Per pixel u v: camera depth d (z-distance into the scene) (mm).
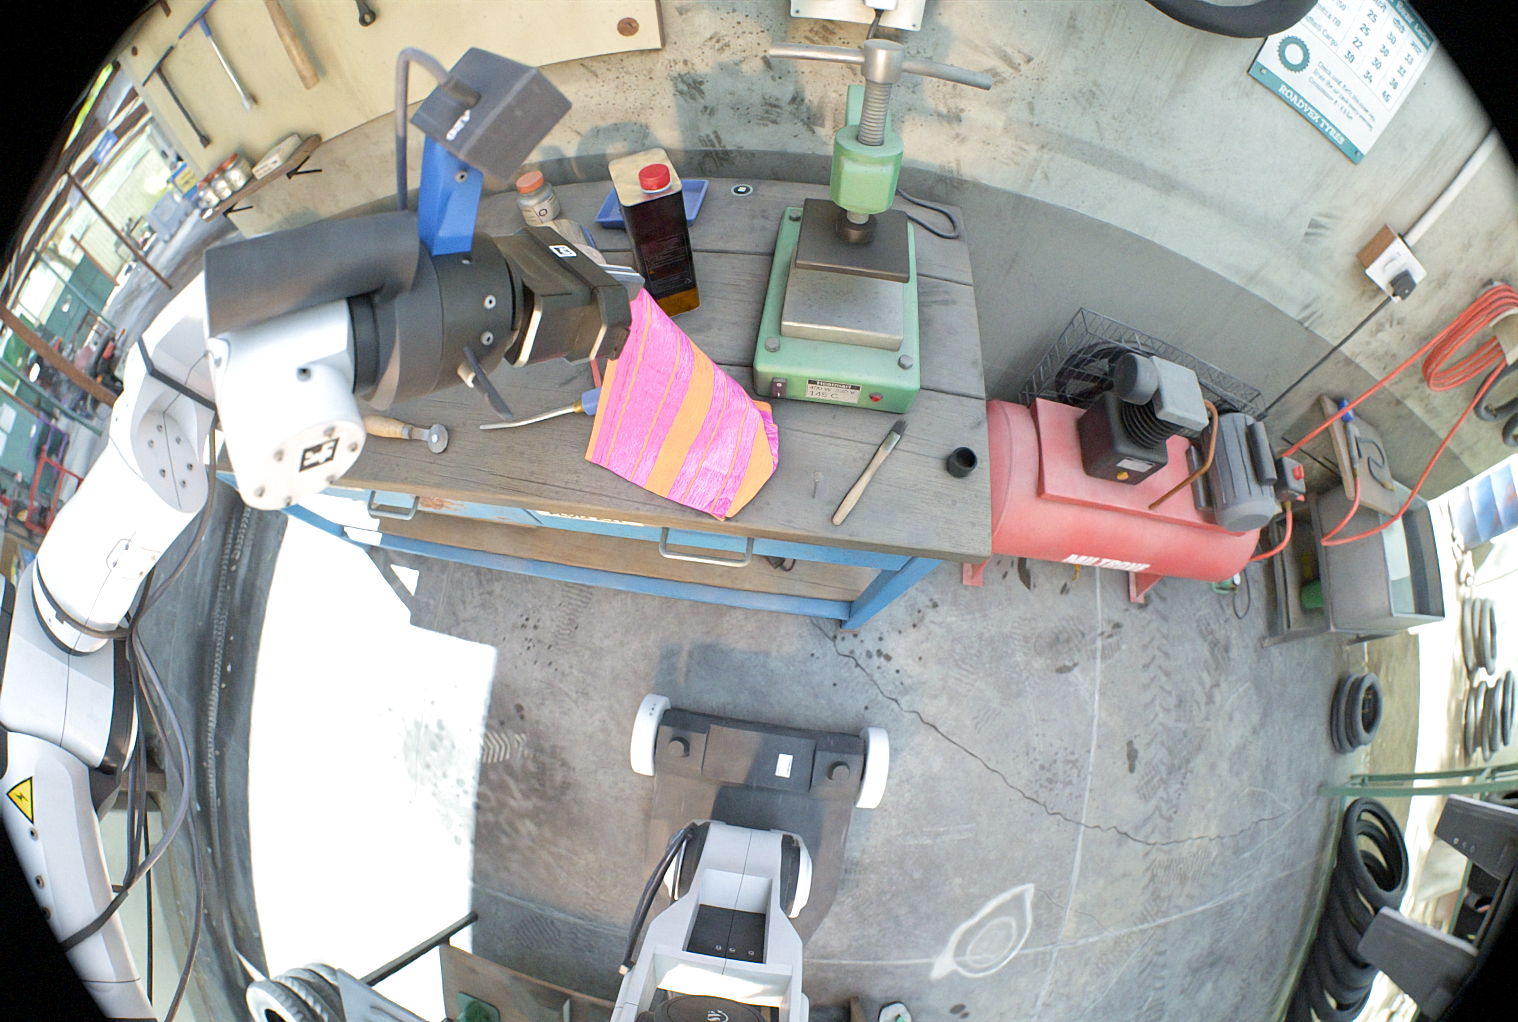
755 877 536
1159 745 1231
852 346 531
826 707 1287
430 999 930
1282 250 514
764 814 1051
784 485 547
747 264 644
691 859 584
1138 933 1034
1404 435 715
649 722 1088
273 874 985
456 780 1191
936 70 259
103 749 72
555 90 136
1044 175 605
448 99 129
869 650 1331
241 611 1297
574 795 1201
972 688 1300
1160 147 468
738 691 1297
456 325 195
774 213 679
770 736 1085
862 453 559
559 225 525
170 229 2611
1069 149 542
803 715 1280
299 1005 595
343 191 638
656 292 563
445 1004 795
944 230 678
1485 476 1096
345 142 522
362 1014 471
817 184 705
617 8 399
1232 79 293
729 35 464
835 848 1027
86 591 70
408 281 160
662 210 452
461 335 200
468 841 1137
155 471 100
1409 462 797
